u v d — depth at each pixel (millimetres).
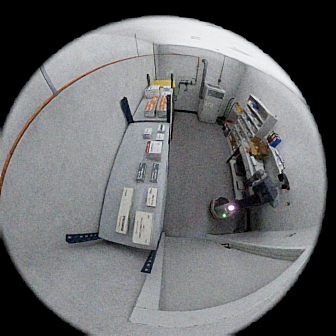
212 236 1670
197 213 2165
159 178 750
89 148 526
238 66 1036
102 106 530
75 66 155
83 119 409
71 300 69
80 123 398
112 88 549
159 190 719
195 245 1296
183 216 2164
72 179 423
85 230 517
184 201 2277
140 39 412
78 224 461
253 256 528
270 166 1339
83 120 412
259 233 1230
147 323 77
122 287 223
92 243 570
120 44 277
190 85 2301
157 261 507
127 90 781
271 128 1109
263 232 1222
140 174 718
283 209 909
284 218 839
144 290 220
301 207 485
